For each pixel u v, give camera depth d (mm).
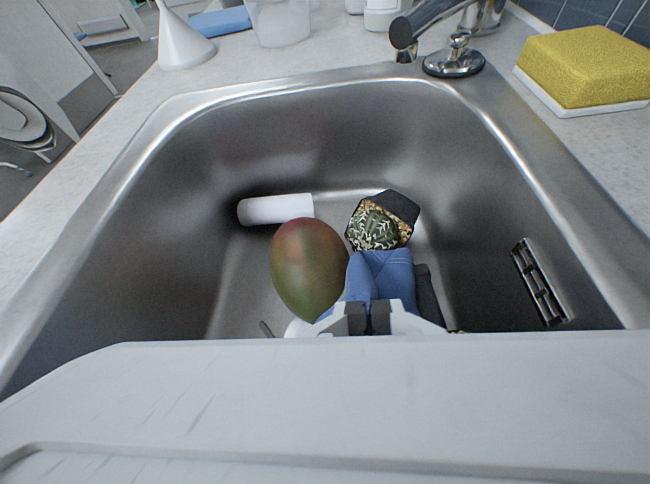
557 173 176
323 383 58
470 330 269
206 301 332
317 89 310
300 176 412
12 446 51
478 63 265
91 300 197
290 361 67
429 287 254
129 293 228
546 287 162
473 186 249
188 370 68
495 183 215
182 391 61
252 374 64
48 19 2147
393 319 104
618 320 125
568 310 149
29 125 504
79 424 54
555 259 159
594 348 58
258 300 351
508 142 203
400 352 65
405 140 342
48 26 2143
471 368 57
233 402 55
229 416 52
